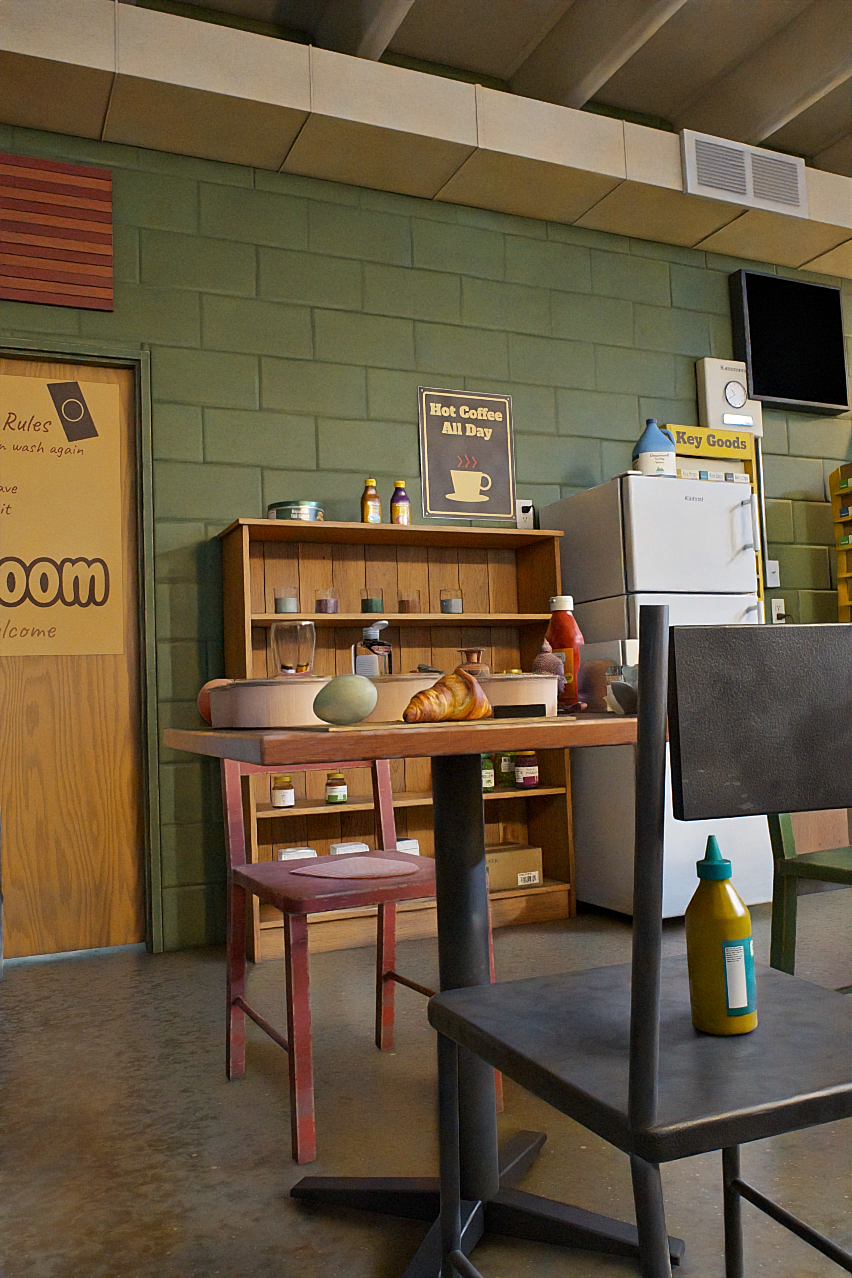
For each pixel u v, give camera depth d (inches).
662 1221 29.17
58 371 130.92
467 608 148.46
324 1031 94.13
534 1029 38.66
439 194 149.93
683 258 170.88
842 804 30.26
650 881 29.04
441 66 154.42
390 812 88.63
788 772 29.82
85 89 121.00
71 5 116.36
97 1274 53.90
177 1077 83.41
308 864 81.80
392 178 145.09
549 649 66.87
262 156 137.82
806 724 30.11
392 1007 88.68
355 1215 59.49
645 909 29.11
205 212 137.40
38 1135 72.47
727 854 133.72
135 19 119.35
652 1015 29.27
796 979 43.81
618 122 147.69
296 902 67.87
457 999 43.05
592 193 151.56
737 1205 47.77
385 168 142.27
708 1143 29.81
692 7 143.38
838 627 30.68
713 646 29.44
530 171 144.55
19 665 126.37
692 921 37.70
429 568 146.44
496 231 156.33
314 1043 90.83
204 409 135.36
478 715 45.62
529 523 154.35
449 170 143.48
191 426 134.45
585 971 46.67
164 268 134.53
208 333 136.36
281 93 126.30
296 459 140.13
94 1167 67.00
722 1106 30.57
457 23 145.28
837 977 104.71
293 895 68.60
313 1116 67.22
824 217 163.47
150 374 132.88
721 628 29.56
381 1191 58.62
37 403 129.39
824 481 180.34
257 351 138.99
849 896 145.23
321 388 142.40
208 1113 75.63
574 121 144.45
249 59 124.89
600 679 63.46
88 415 131.89
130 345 131.99
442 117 135.56
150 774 128.80
